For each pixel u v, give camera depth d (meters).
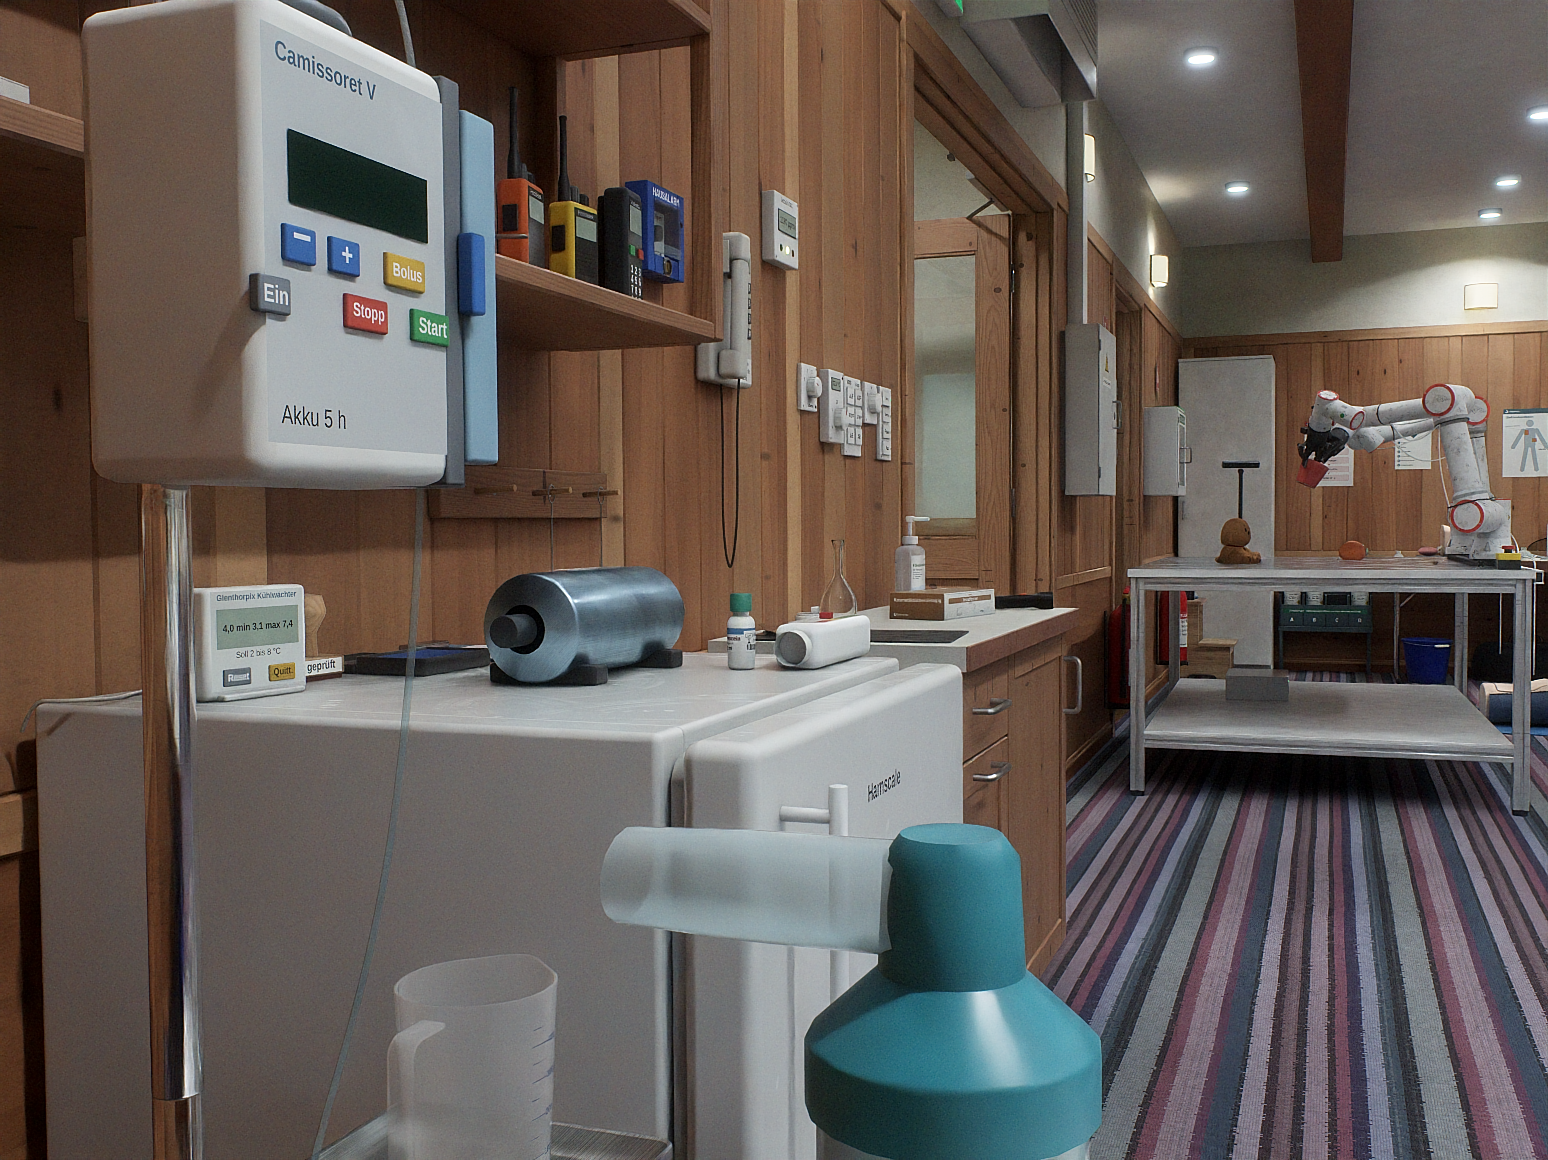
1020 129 4.683
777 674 1.274
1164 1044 2.757
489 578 1.741
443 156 0.717
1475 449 5.863
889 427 3.260
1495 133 6.951
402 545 1.577
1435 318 9.260
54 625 1.148
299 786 1.013
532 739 0.946
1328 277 9.473
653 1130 0.926
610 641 1.231
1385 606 9.428
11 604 1.110
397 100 0.680
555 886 0.944
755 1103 0.904
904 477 3.403
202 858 1.045
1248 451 9.133
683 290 2.257
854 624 1.403
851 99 3.038
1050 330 5.190
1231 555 5.745
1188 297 9.785
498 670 1.222
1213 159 7.410
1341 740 5.017
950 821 1.354
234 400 0.599
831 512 2.934
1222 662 8.785
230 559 1.331
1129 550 7.655
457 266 0.728
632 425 2.095
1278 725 5.344
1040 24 4.293
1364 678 9.094
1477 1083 2.555
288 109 0.609
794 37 2.714
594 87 1.984
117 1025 1.079
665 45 1.774
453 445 0.726
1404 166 7.587
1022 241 5.200
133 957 1.071
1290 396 9.582
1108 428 5.557
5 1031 1.107
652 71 2.149
